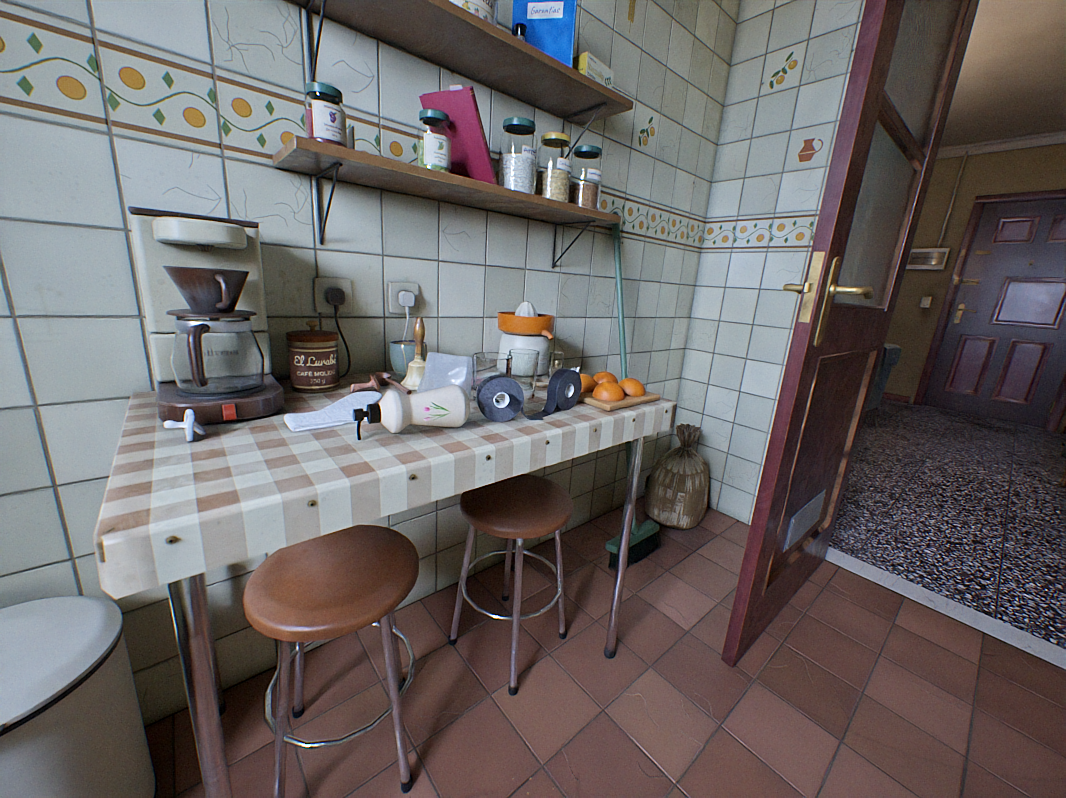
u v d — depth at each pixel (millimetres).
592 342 1586
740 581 1109
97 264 712
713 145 1800
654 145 1555
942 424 3842
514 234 1245
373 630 1206
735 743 968
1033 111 3301
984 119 3493
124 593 386
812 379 1013
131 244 734
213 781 532
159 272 676
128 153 706
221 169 787
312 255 917
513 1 1032
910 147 1116
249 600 698
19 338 677
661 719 1010
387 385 950
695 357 2011
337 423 681
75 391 730
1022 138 3768
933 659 1239
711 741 968
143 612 868
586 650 1188
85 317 719
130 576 387
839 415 1323
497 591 1391
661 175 1621
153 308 681
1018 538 1953
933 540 1886
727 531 1842
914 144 1134
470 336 1229
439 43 903
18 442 701
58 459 736
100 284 720
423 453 599
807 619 1362
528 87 1077
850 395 1358
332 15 830
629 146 1473
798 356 945
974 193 4074
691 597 1425
